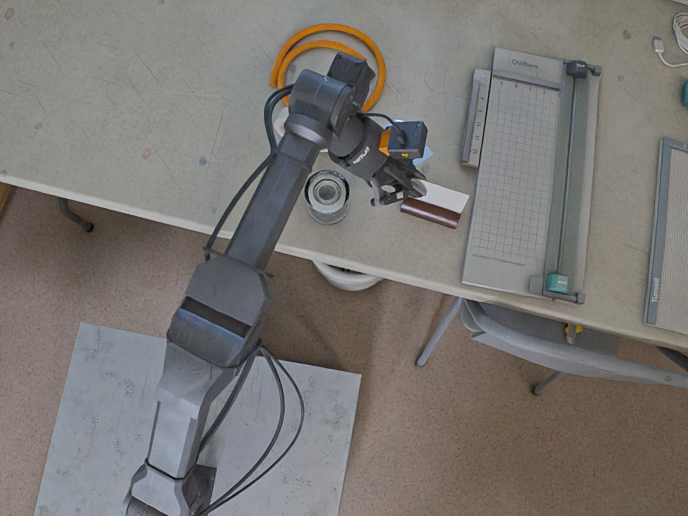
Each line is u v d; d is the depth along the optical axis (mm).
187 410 534
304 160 558
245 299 535
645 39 923
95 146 862
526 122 859
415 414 1470
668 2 946
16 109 880
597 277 812
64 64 902
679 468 1430
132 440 789
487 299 812
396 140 651
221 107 880
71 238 1590
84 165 854
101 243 1586
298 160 554
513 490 1419
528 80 873
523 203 825
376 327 1530
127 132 869
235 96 885
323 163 856
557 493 1417
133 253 1579
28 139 866
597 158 862
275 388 810
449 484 1424
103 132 869
